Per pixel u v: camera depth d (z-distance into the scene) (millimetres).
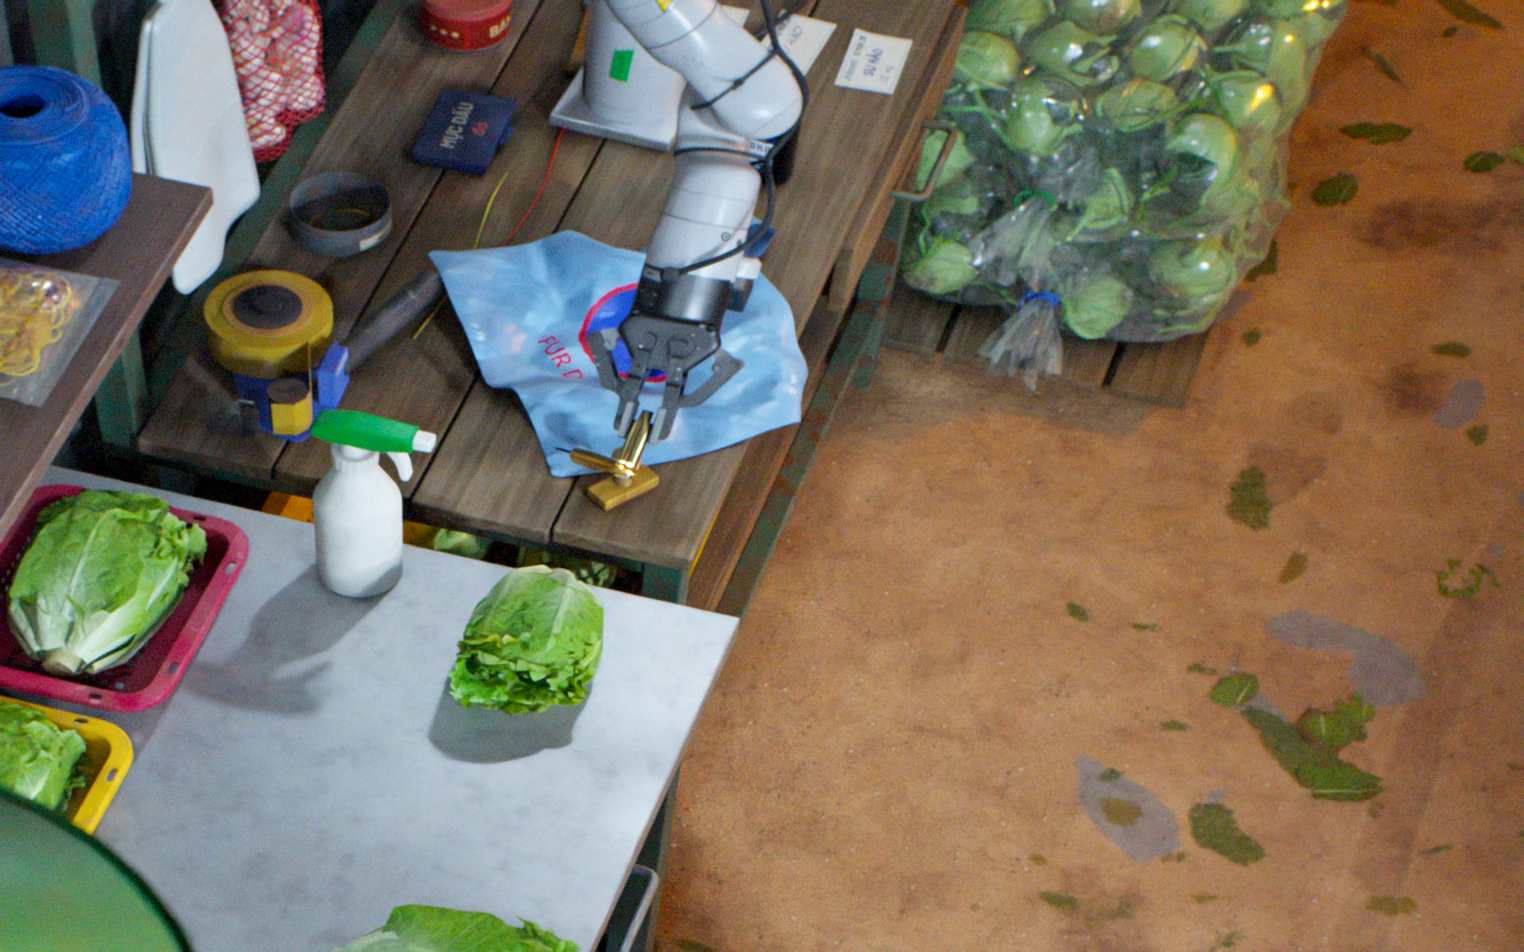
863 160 2999
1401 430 3766
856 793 3465
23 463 2098
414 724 2579
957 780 3476
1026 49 3523
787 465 3497
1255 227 3949
